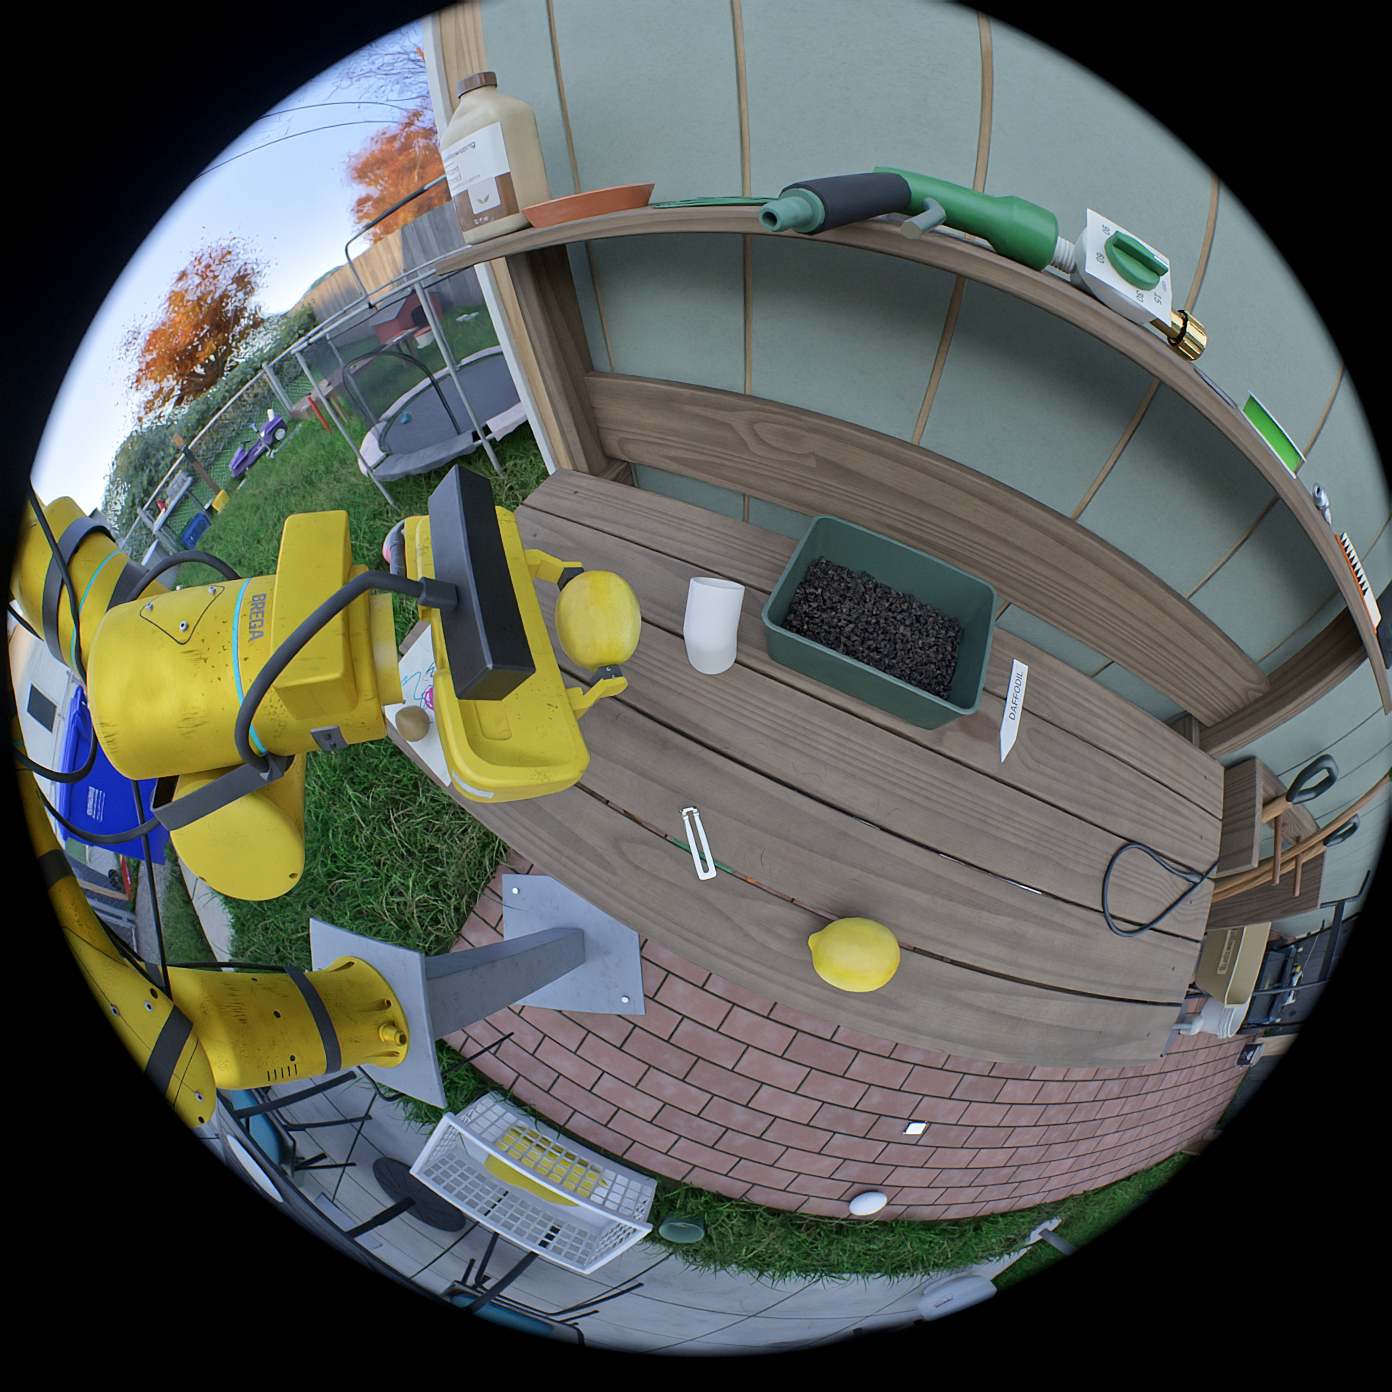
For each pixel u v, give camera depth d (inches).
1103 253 3.59
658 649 17.08
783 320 13.45
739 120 6.20
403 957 13.12
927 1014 9.98
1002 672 15.71
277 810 5.72
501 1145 22.82
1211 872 9.24
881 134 5.17
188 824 3.70
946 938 11.25
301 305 178.73
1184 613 10.72
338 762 47.65
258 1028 4.43
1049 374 9.56
